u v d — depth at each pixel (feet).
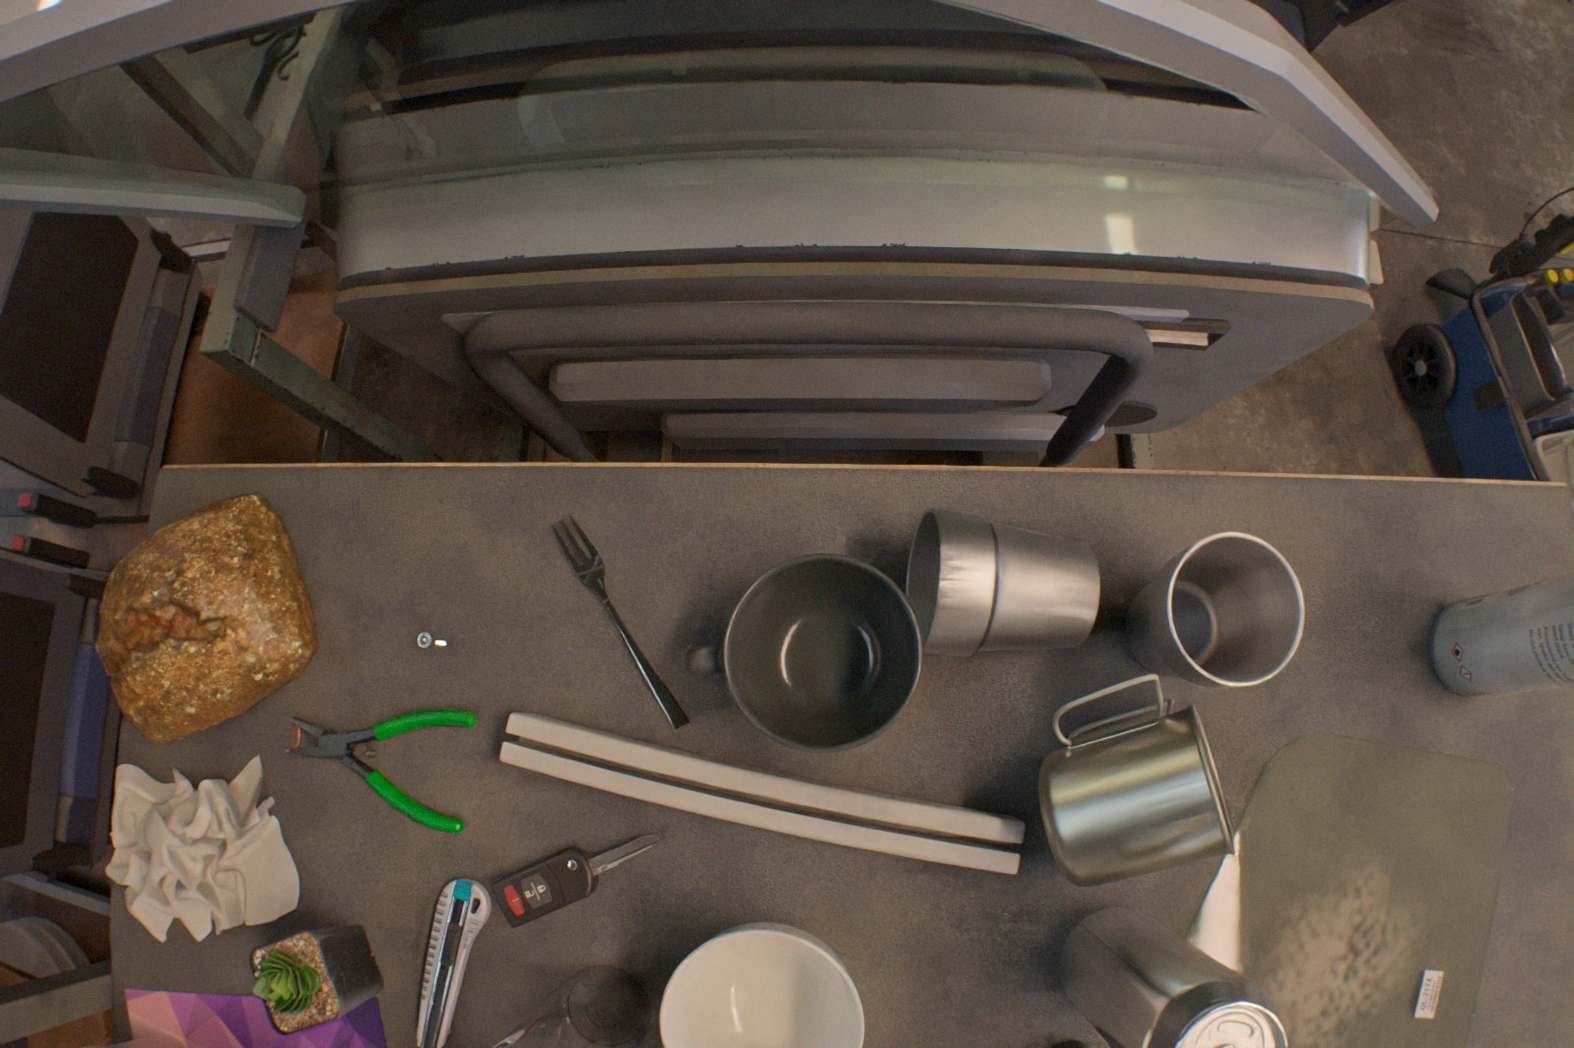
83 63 0.654
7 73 0.635
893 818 1.390
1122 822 1.208
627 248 2.221
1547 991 1.271
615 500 1.681
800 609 1.567
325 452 4.503
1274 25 0.967
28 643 2.845
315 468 1.745
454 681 1.604
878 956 1.428
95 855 3.339
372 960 1.444
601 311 2.235
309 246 4.523
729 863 1.489
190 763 1.584
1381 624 1.518
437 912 1.458
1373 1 2.015
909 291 2.297
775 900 1.466
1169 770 1.195
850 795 1.407
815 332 2.199
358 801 1.549
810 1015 1.367
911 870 1.467
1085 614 1.383
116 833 1.449
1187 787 1.169
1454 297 4.686
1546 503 1.552
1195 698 1.512
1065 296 2.276
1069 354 2.826
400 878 1.505
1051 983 1.393
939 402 2.937
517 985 1.442
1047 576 1.371
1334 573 1.553
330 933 1.355
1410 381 4.436
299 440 4.443
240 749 1.588
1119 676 1.534
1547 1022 1.252
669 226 2.214
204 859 1.442
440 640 1.602
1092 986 1.174
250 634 1.453
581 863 1.460
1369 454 4.451
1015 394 2.854
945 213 2.167
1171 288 2.156
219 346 2.158
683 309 2.220
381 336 2.650
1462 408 4.033
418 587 1.659
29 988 2.186
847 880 1.469
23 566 2.809
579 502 1.685
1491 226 4.817
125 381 3.591
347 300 2.292
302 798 1.555
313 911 1.492
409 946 1.468
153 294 3.913
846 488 1.660
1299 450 4.485
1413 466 4.413
